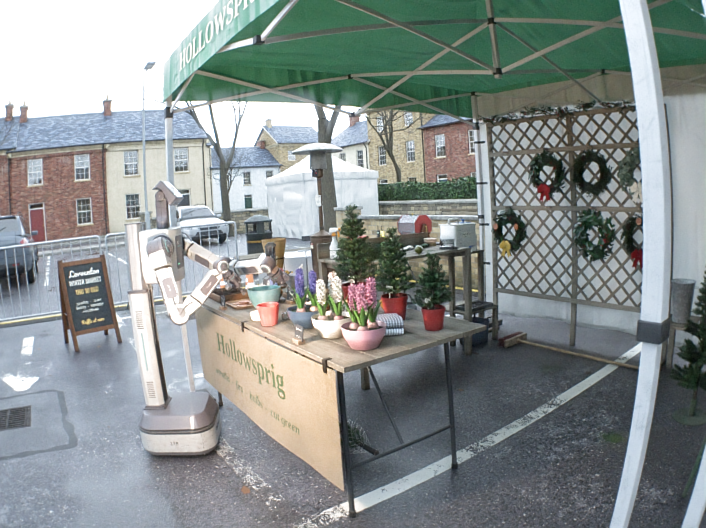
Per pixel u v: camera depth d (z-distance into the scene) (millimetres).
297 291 2238
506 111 4349
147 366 2467
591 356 3551
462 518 1843
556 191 3850
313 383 1888
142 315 2434
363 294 1863
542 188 3910
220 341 2761
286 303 2845
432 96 4375
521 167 4346
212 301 3003
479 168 4707
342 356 1829
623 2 660
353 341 1869
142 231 2332
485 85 4457
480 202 4749
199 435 2417
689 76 2835
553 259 4191
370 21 3142
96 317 4666
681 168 3047
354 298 1929
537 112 4086
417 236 4234
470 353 4005
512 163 4418
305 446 2036
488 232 4769
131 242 2397
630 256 3355
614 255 3525
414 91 4247
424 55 3757
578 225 3699
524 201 4215
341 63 3600
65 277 4491
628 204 3499
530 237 4203
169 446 2392
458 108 4570
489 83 4392
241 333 2465
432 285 2045
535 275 4374
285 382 2096
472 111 4660
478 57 4010
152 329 2483
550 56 3531
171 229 2378
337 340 2045
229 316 2593
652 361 722
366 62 3671
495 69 2613
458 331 2063
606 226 3495
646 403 733
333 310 2136
